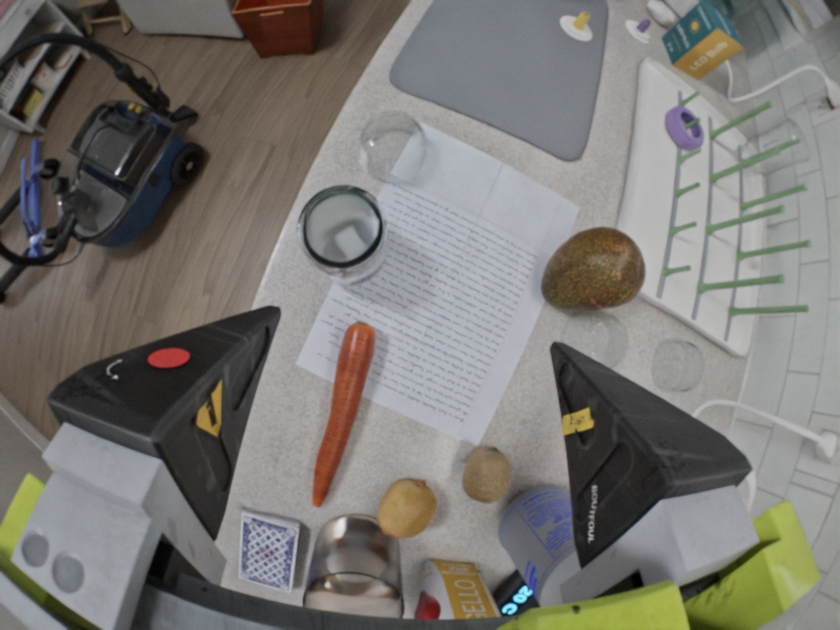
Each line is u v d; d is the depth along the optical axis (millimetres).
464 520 327
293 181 1204
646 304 347
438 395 325
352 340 291
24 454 873
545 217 336
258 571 292
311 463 314
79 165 738
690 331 354
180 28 1059
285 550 295
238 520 306
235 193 1184
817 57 188
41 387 1076
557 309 337
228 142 1180
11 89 682
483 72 327
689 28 295
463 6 326
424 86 321
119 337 1133
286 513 311
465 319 327
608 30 353
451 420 326
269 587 292
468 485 293
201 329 74
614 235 265
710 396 358
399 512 280
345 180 319
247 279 1188
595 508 65
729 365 362
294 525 299
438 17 324
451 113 329
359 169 321
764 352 339
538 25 334
